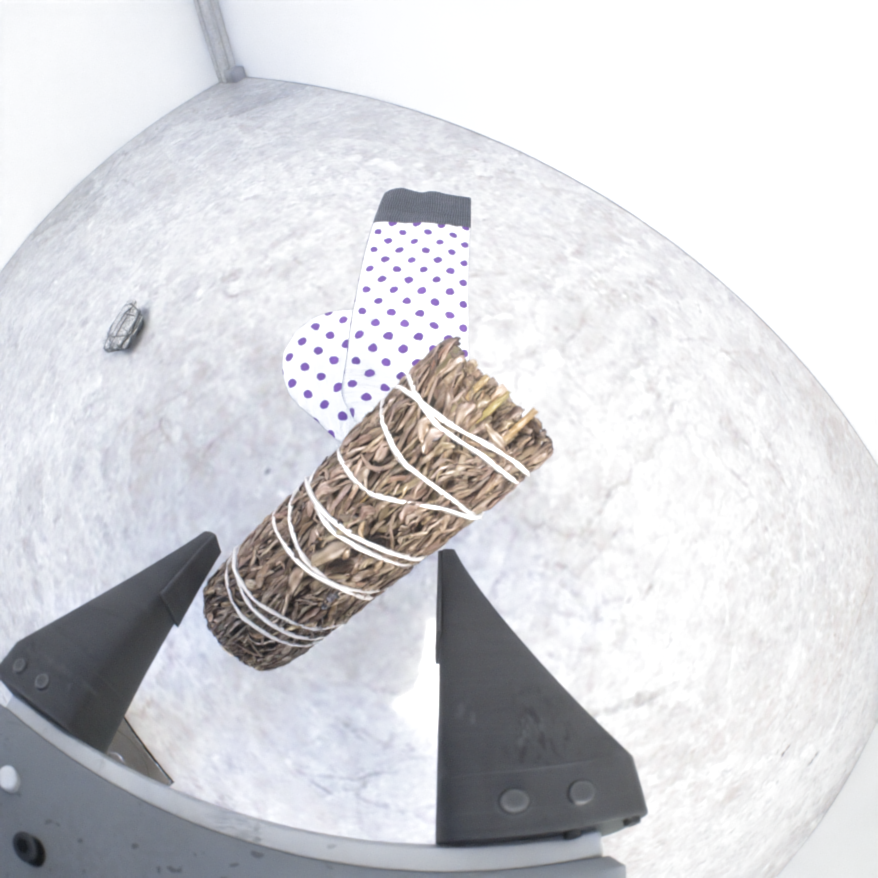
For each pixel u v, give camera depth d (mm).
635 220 330
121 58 248
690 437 266
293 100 390
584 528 246
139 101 344
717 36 119
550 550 242
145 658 70
